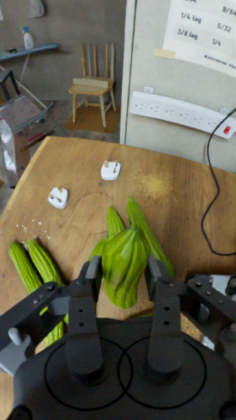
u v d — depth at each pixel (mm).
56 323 86
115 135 1731
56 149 454
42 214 371
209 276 283
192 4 137
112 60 1290
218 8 128
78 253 339
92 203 387
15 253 300
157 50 239
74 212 376
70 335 53
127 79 318
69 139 472
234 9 119
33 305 74
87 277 106
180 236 362
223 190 418
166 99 329
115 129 1768
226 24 150
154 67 276
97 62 1494
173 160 450
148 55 254
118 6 869
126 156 448
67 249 342
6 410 167
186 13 156
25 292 298
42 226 359
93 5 869
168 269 301
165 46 227
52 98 2044
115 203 389
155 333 54
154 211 384
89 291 90
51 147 458
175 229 368
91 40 1241
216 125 338
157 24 189
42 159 438
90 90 1387
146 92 336
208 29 171
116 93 1870
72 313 66
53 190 378
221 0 113
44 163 432
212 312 71
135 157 447
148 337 58
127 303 174
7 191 1412
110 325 66
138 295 309
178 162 448
